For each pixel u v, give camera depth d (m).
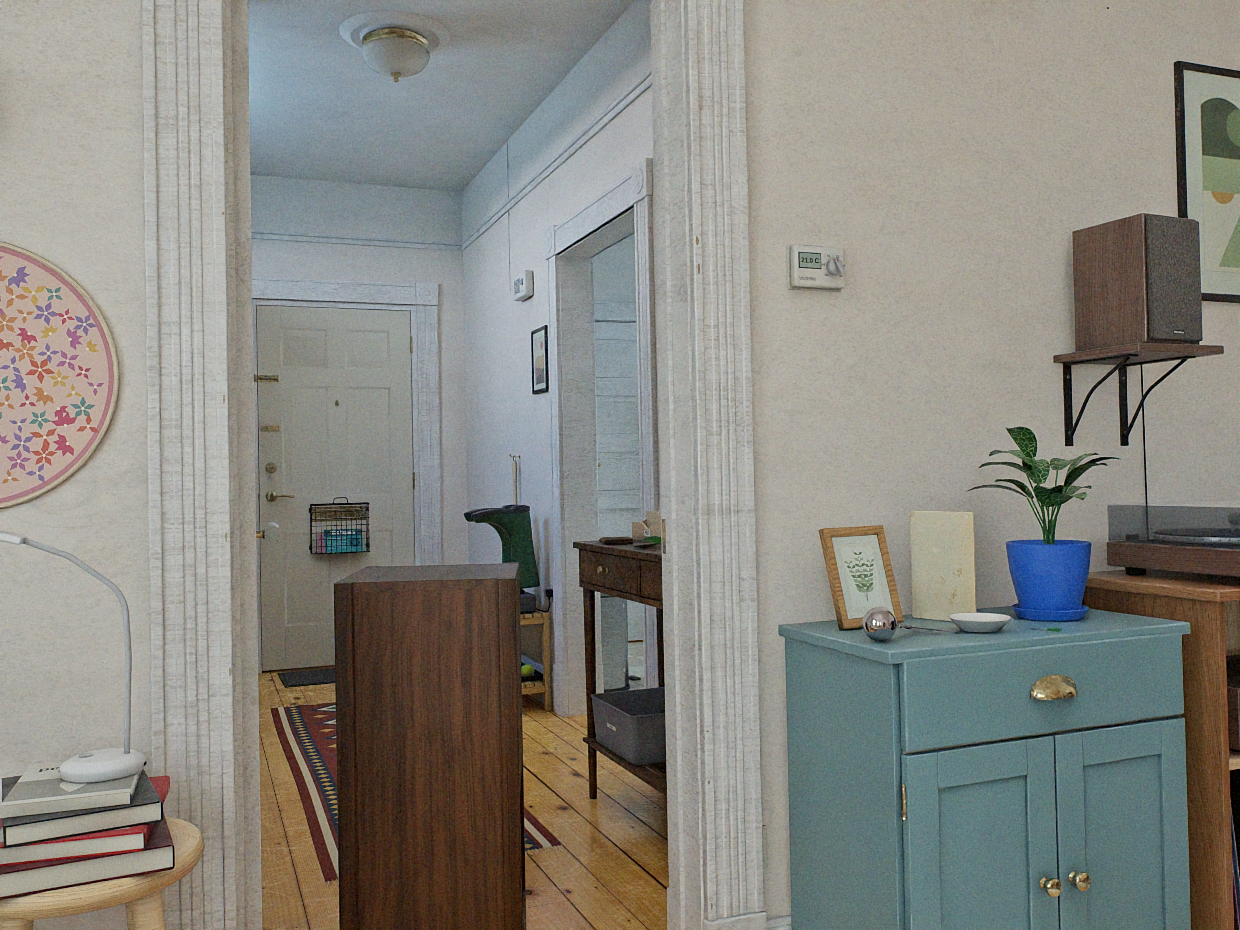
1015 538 2.295
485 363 5.896
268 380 5.934
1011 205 2.311
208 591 1.680
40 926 1.598
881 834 1.769
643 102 3.788
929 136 2.234
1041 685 1.819
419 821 2.066
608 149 4.112
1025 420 2.312
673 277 2.077
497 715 2.080
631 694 3.474
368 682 2.064
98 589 1.637
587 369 4.714
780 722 2.072
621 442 6.708
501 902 2.074
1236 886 2.001
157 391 1.654
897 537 2.182
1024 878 1.811
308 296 6.006
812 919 1.972
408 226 6.242
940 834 1.749
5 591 1.591
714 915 1.987
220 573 1.683
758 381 2.071
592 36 4.164
